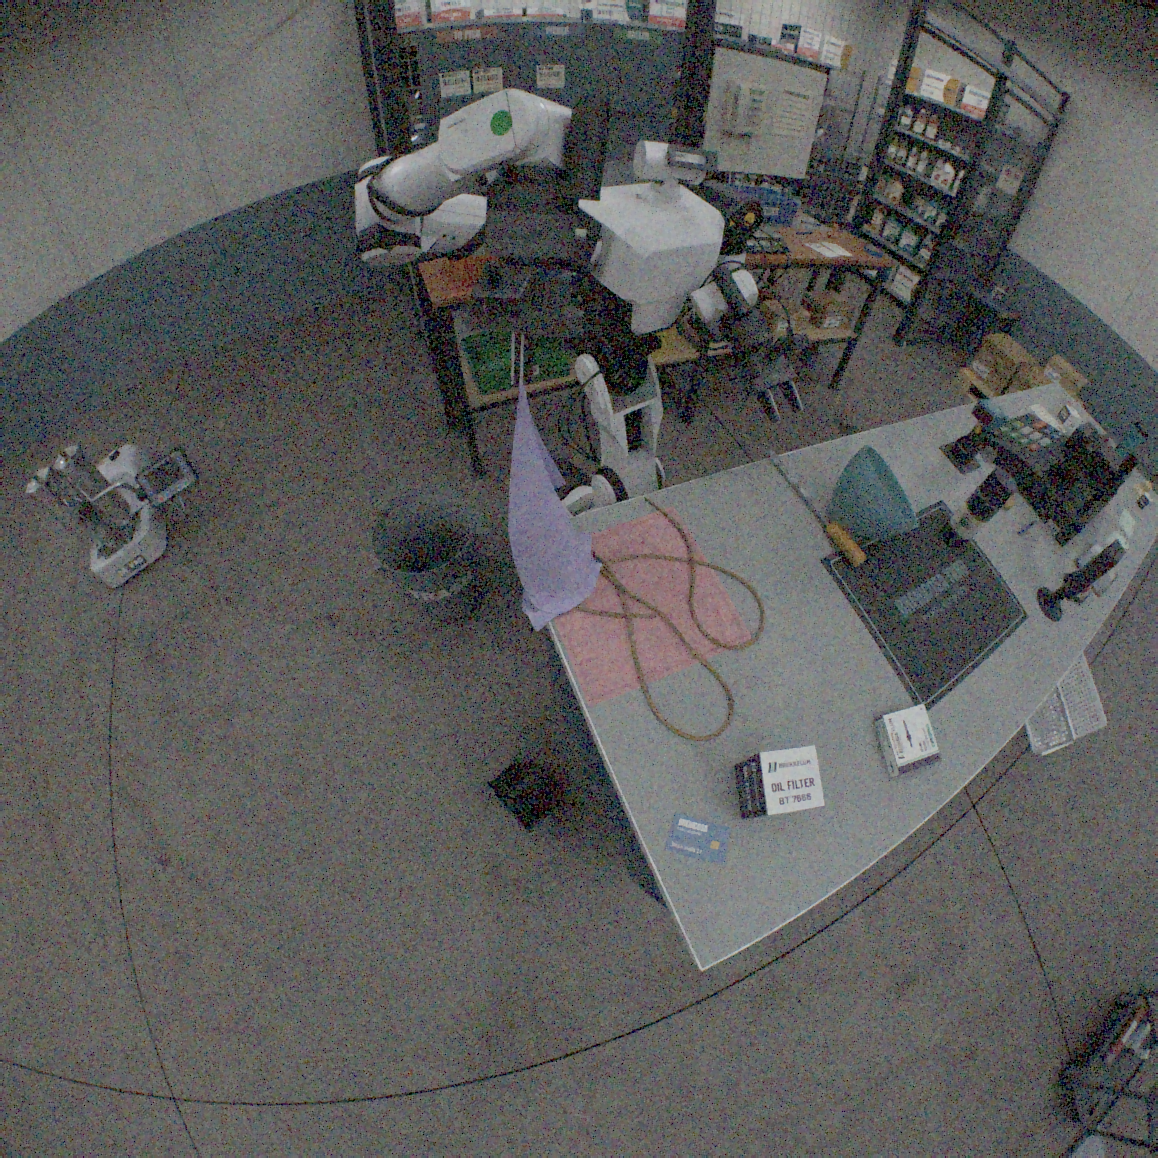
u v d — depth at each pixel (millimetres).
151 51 1063
